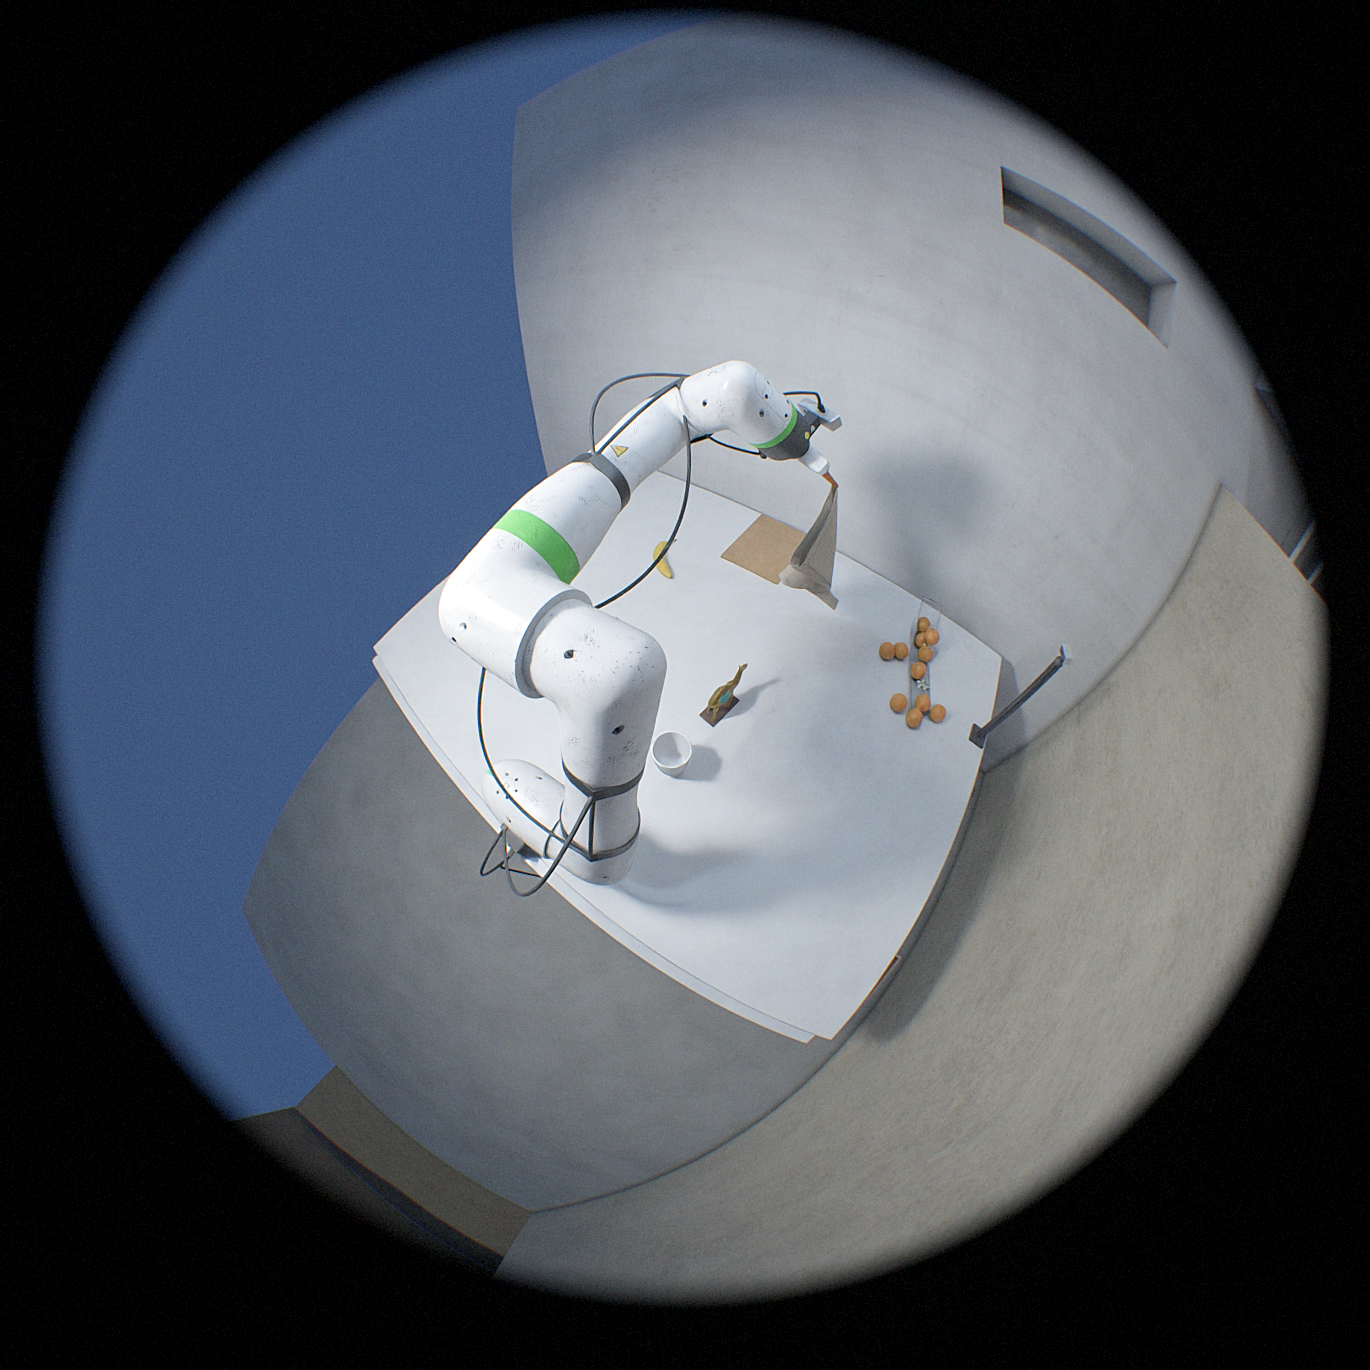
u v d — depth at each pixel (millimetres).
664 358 1258
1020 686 1222
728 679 1049
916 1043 607
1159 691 422
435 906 1326
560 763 920
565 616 368
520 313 1347
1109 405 300
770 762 924
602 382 1513
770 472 1413
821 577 898
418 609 1194
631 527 1384
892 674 1054
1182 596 303
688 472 555
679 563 1281
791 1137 449
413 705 992
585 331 1308
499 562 397
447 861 1464
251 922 731
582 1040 1028
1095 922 303
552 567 433
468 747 932
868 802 858
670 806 869
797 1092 795
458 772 896
